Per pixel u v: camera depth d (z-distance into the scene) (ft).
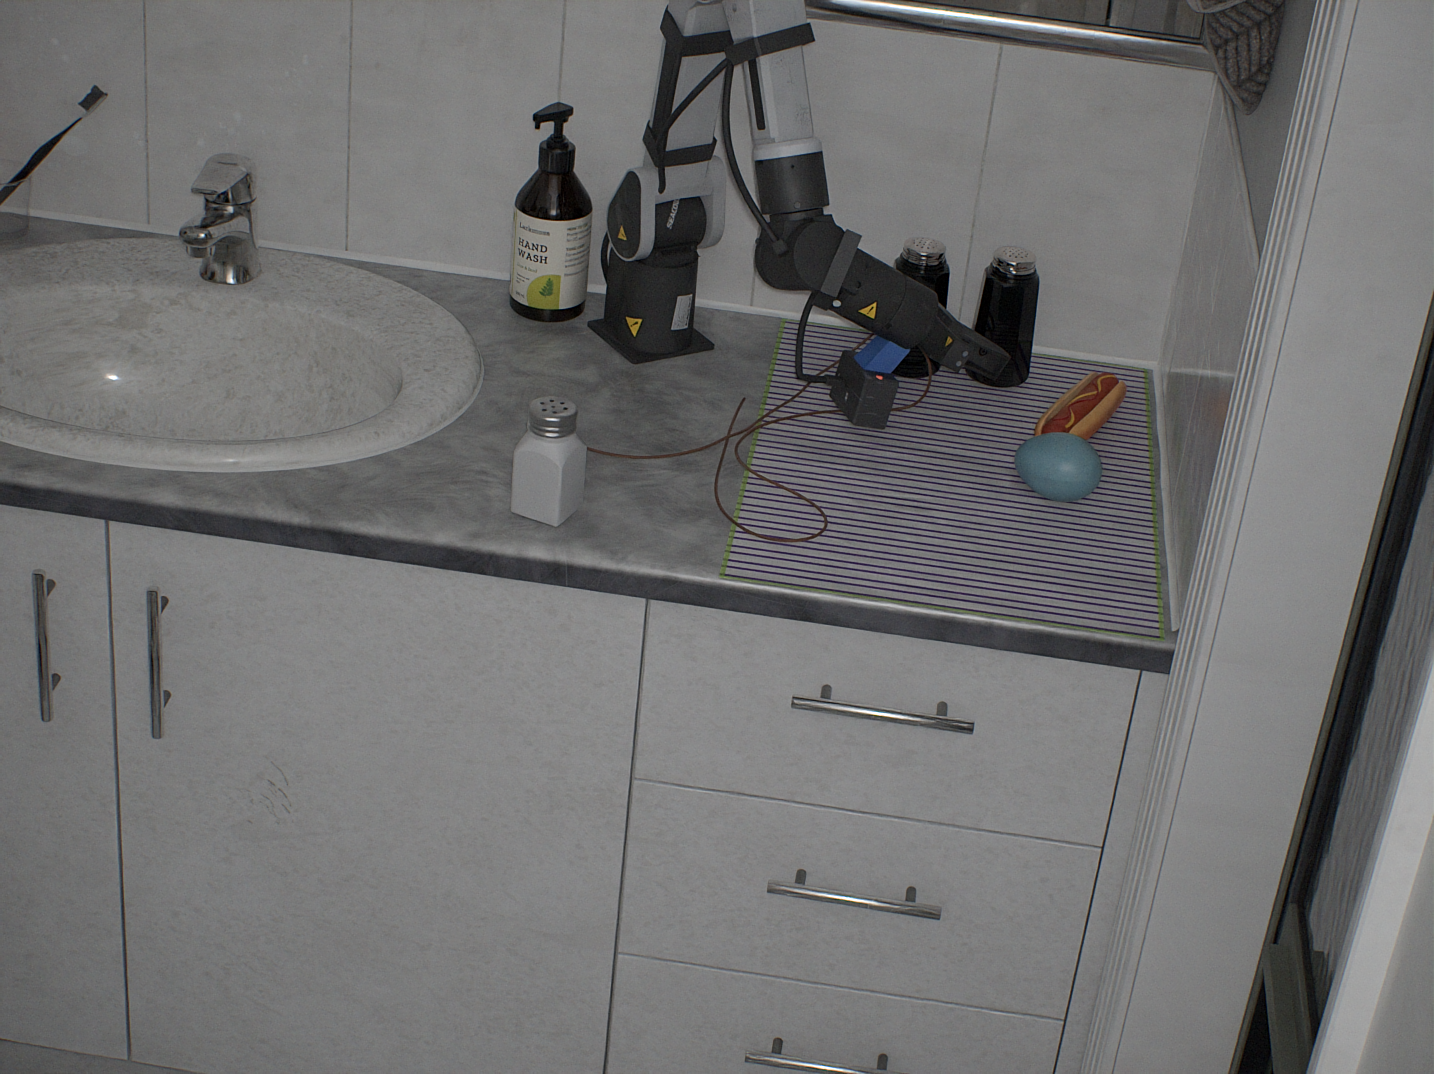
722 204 7.366
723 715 6.746
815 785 6.824
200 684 6.915
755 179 7.632
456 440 6.933
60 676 6.963
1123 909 6.543
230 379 7.590
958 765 6.732
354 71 7.619
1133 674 6.520
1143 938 6.442
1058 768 6.697
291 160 7.793
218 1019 7.536
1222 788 6.154
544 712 6.815
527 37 7.495
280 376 7.556
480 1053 7.469
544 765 6.905
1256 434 5.681
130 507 6.554
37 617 6.743
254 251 7.583
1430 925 3.437
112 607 6.823
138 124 7.796
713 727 6.770
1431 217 5.353
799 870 6.964
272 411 7.567
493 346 7.468
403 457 6.820
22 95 7.795
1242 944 6.385
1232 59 6.273
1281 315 5.528
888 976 7.125
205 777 7.076
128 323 7.543
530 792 6.957
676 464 6.931
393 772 6.983
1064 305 7.712
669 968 7.212
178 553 6.706
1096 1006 6.765
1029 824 6.800
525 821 7.010
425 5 7.484
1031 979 7.067
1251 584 5.858
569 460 6.502
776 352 7.607
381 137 7.717
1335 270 5.442
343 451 6.763
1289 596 5.861
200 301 7.524
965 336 6.966
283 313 7.490
